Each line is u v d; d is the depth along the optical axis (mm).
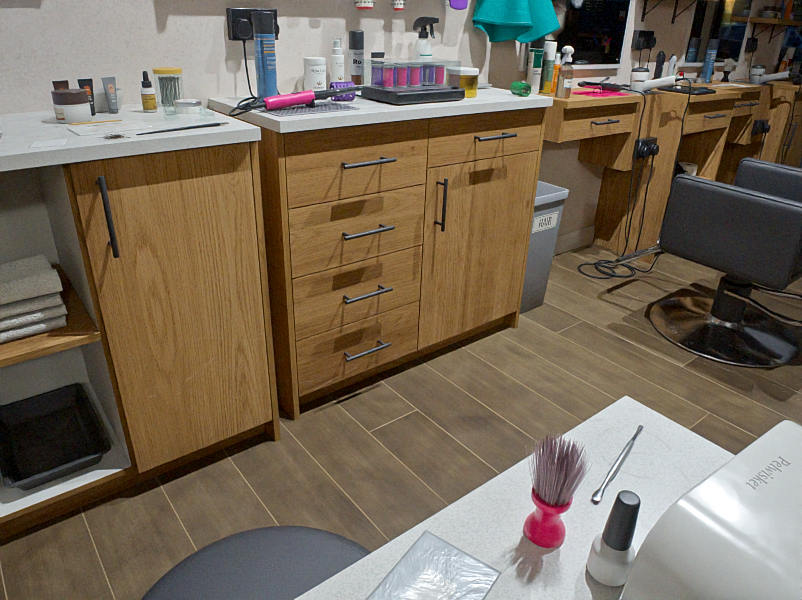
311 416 1795
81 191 1116
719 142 3042
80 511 1420
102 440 1445
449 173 1790
